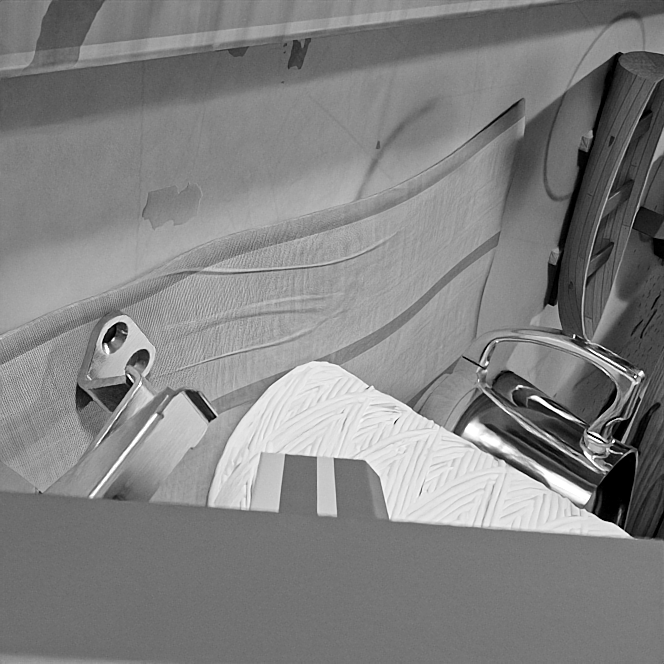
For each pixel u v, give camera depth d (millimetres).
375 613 68
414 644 64
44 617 64
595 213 431
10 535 74
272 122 265
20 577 68
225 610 66
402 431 305
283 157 275
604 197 426
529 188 411
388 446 301
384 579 72
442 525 81
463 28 319
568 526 284
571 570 76
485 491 290
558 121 405
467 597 71
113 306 243
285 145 274
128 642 62
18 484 228
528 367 501
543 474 379
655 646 66
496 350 458
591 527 287
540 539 80
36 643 61
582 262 444
